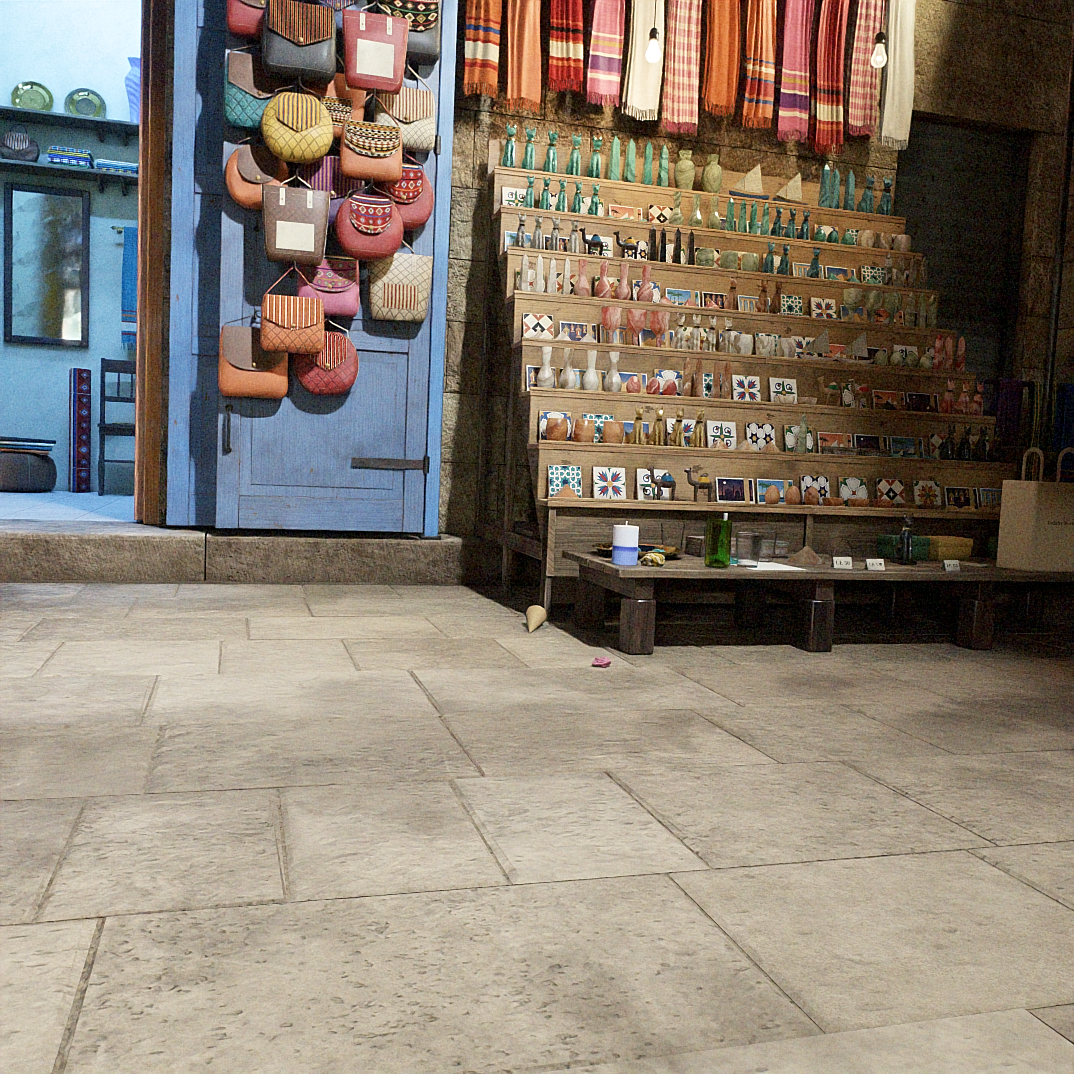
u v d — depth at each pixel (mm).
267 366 3877
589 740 2005
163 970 1063
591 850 1442
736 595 3524
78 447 6543
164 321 4164
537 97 4299
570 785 1724
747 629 3452
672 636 3261
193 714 2067
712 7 4482
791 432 3907
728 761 1904
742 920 1240
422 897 1265
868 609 4085
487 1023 991
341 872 1329
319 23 3726
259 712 2105
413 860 1378
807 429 3930
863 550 3772
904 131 4782
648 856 1429
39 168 6337
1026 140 5337
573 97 4561
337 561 4147
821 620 3070
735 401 3848
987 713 2382
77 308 6623
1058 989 1107
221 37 4039
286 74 3725
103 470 6284
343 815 1535
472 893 1283
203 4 4011
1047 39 5229
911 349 4350
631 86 4409
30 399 6604
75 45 6501
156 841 1404
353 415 4091
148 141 4288
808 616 3077
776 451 3783
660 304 4027
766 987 1084
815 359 4116
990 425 4178
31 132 6473
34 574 3832
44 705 2085
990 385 5461
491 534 4166
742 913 1260
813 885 1354
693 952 1154
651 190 4416
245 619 3221
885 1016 1036
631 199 4394
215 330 4127
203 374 4124
